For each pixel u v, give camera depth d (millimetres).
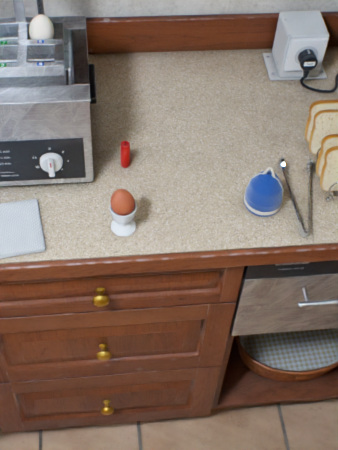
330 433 2028
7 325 1439
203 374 1725
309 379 1995
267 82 1590
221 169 1418
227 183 1395
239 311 1498
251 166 1427
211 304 1463
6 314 1405
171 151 1442
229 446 1989
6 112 1198
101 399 1778
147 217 1332
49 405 1773
